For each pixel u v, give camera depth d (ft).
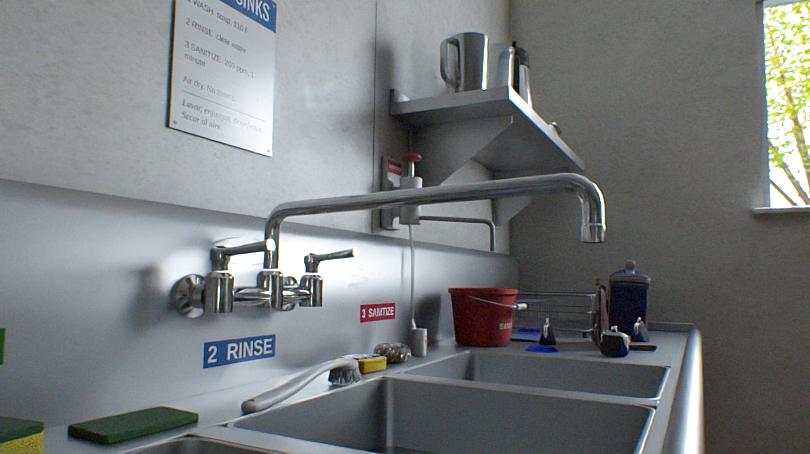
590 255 6.854
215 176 2.869
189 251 2.504
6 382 1.832
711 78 6.397
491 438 2.748
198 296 2.412
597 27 7.038
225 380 2.673
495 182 2.204
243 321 2.789
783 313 5.901
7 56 2.013
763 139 6.408
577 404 2.578
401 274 4.281
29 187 1.985
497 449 2.729
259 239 2.906
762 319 5.983
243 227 2.837
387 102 4.497
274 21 3.286
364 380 2.941
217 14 2.892
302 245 3.220
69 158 2.203
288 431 2.342
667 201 6.505
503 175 6.760
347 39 4.000
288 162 3.385
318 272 3.024
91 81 2.292
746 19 6.282
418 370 3.433
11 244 1.856
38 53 2.109
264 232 2.727
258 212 3.143
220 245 2.668
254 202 3.116
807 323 5.799
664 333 5.918
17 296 1.868
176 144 2.658
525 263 7.218
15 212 1.870
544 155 5.863
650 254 6.543
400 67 4.713
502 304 4.397
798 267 5.873
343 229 3.892
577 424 2.569
